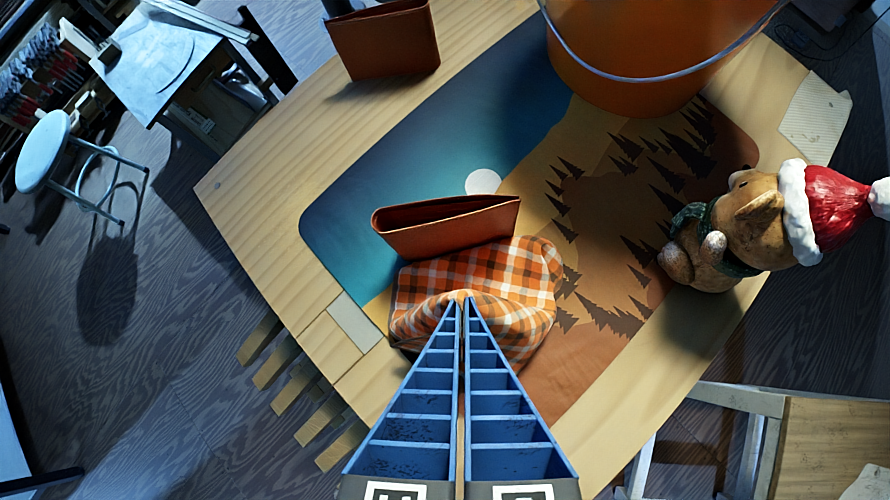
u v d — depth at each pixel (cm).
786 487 36.7
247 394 113.3
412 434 13.3
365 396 33.2
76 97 153.3
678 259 29.3
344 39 35.4
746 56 38.3
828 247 17.8
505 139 37.9
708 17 20.3
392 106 40.8
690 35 22.5
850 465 35.5
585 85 35.1
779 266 20.4
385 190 37.9
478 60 40.9
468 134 38.5
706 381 90.0
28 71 110.6
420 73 41.6
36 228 147.4
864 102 115.3
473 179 37.2
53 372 123.8
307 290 36.4
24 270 141.6
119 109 158.5
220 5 168.3
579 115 37.8
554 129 37.7
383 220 28.8
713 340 30.9
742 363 98.8
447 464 12.0
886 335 91.6
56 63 116.9
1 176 166.7
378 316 34.7
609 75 27.5
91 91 158.1
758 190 20.5
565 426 30.7
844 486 34.8
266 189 39.9
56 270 137.7
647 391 30.6
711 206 25.9
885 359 89.5
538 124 38.0
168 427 112.6
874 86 116.6
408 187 37.7
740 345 100.3
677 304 32.2
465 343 17.0
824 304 98.8
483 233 31.6
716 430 94.7
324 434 107.8
